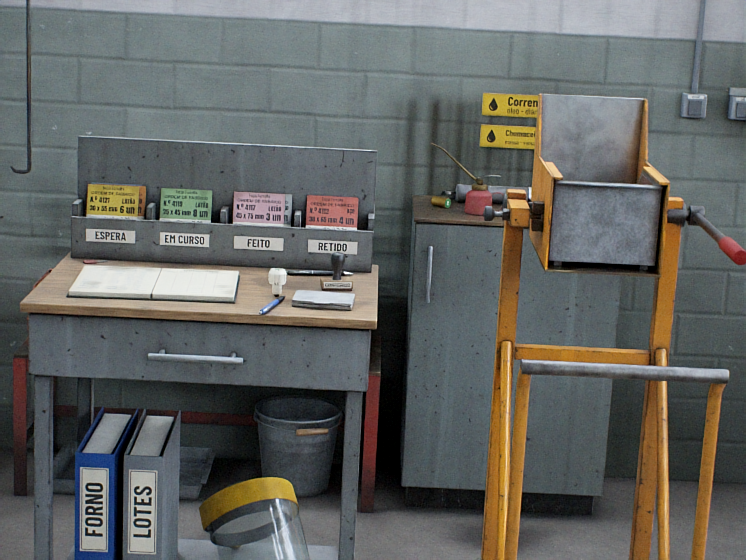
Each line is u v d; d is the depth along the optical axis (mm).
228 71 4754
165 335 2731
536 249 3274
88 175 3107
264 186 3109
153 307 2722
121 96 4775
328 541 4403
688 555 4433
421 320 4514
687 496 4904
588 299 4495
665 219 3076
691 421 5000
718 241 3012
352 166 3098
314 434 4631
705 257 4875
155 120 4791
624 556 4402
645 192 3093
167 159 3098
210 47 4738
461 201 4723
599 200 3097
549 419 4580
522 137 4787
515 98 4759
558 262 3137
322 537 4430
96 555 2911
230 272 2967
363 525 4534
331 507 4661
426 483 4630
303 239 3064
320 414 4882
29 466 4877
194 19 4719
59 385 4991
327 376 2745
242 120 4788
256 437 5026
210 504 3087
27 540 4305
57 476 4771
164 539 2948
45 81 4766
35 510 2819
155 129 4797
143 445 2956
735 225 4850
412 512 4654
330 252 3069
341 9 4708
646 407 3361
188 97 4774
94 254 3075
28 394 4999
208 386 4987
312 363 2740
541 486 4629
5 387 4994
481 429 4589
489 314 4508
